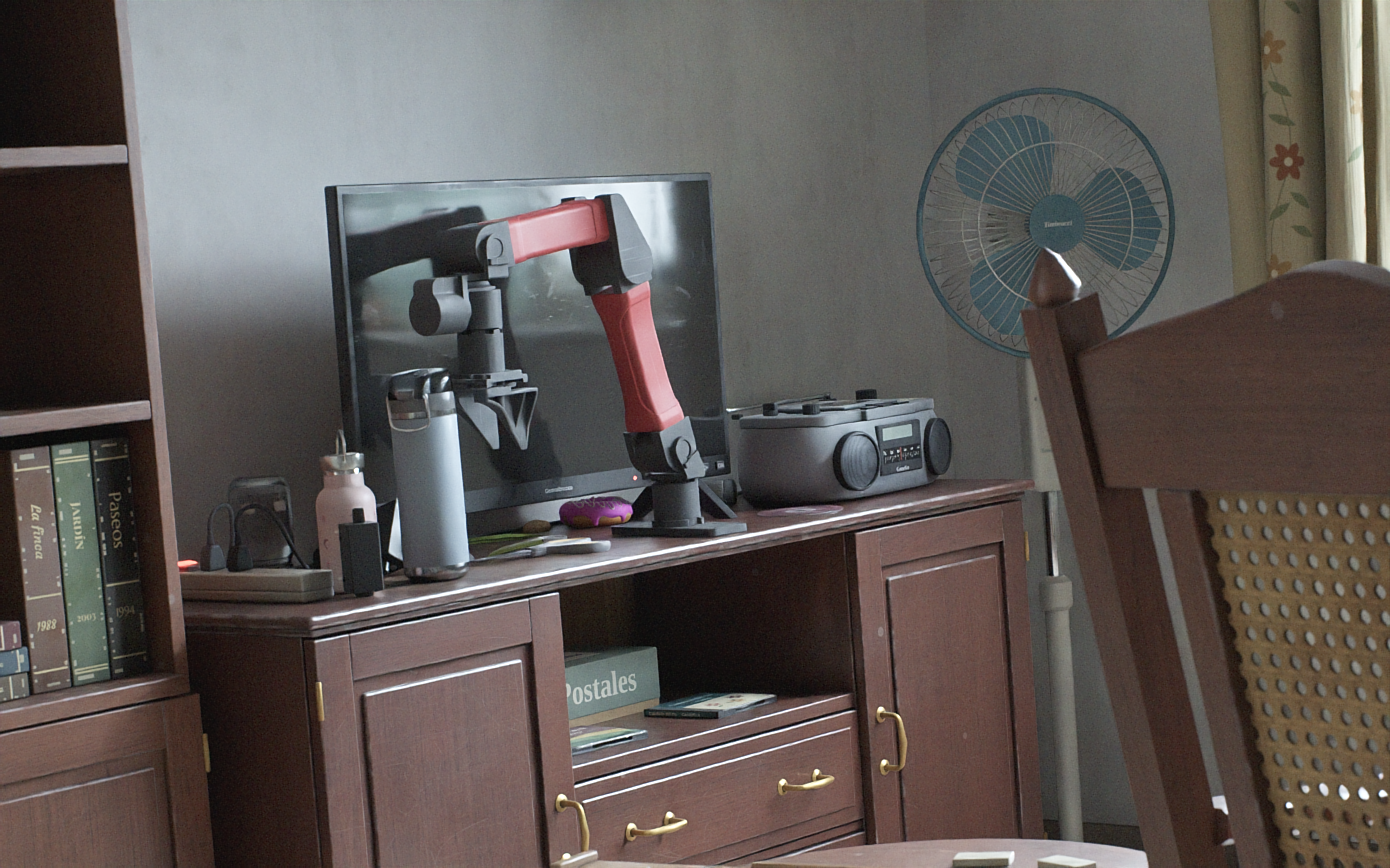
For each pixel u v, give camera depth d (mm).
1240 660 2101
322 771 3599
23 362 3720
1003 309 4817
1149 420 2068
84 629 3566
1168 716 2171
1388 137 4635
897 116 5237
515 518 4521
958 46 5262
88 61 3584
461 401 3964
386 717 3674
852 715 4397
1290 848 2120
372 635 3654
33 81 3648
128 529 3614
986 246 4758
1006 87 5212
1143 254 4852
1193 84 4994
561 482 4249
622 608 4619
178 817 3597
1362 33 4695
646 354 4154
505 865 3832
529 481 4199
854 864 2668
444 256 3935
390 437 3999
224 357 4092
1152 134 5051
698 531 4164
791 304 5017
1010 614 4673
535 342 4208
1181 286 5052
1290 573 2037
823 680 4439
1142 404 2068
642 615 4635
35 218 3675
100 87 3577
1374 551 1972
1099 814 5271
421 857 3720
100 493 3582
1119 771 5236
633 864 2524
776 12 4985
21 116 3669
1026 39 5177
